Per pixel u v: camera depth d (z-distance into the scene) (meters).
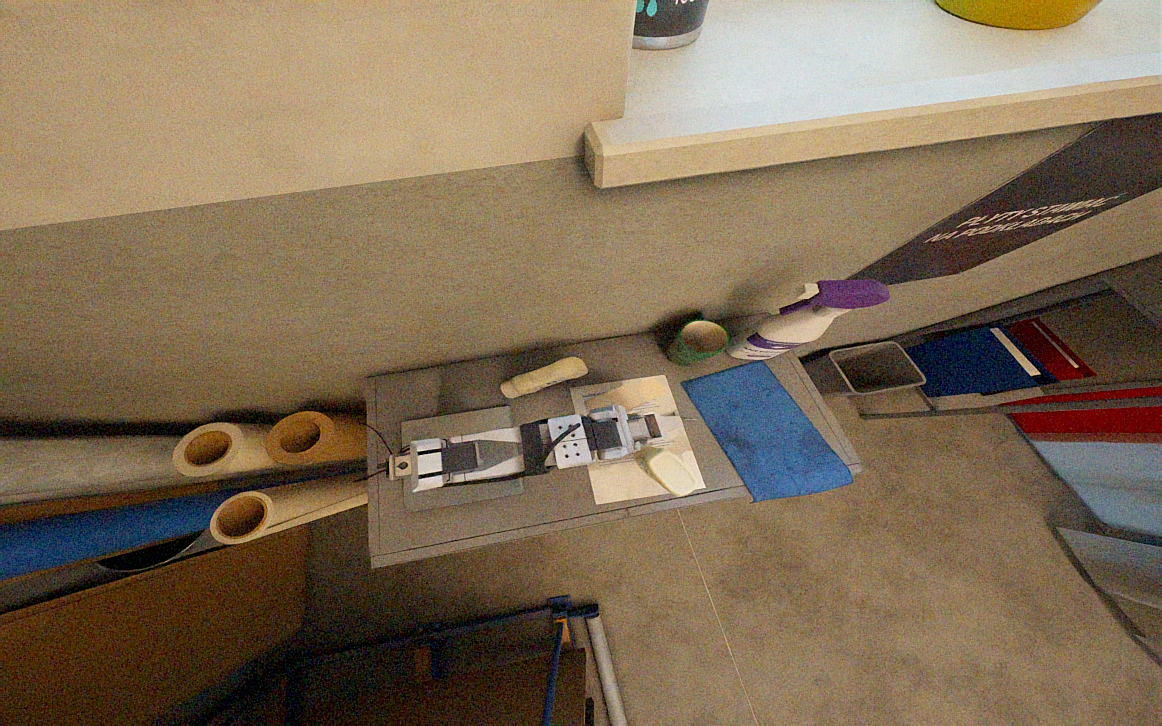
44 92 0.120
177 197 0.170
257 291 0.262
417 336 0.414
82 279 0.216
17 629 0.722
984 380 1.052
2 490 0.419
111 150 0.143
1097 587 1.207
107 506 0.769
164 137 0.142
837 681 1.140
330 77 0.131
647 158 0.170
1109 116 0.201
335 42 0.121
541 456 0.234
